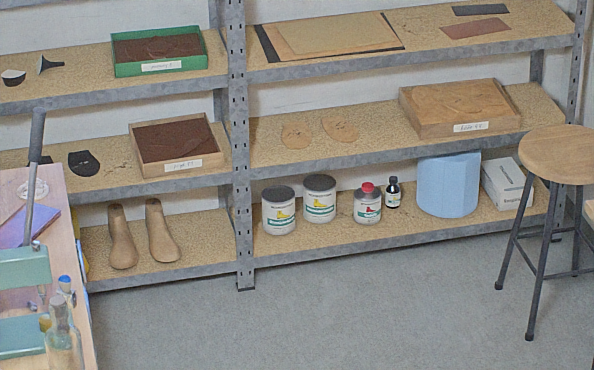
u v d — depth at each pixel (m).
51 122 3.965
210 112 4.080
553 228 4.256
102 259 4.030
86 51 3.805
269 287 4.102
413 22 3.941
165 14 3.868
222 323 3.953
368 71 4.137
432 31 3.889
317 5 3.972
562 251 4.243
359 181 4.351
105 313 3.998
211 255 4.043
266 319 3.968
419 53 3.788
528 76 4.291
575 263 4.087
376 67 3.779
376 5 4.019
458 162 4.087
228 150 3.946
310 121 4.086
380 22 3.922
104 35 3.856
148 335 3.907
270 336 3.899
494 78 4.208
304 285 4.108
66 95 3.591
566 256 4.219
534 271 3.809
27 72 3.701
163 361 3.807
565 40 3.884
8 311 2.555
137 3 3.828
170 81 3.645
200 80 3.666
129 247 4.010
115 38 3.811
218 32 3.899
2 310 2.558
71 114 3.967
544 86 4.327
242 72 3.682
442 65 4.190
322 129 4.044
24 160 3.912
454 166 4.092
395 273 4.155
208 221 4.198
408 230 4.144
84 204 4.146
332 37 3.826
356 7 4.007
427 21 3.947
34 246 2.369
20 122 3.940
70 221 2.818
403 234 4.126
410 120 4.069
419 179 4.206
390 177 4.209
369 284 4.109
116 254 3.980
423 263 4.198
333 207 4.178
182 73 3.681
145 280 3.981
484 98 4.115
